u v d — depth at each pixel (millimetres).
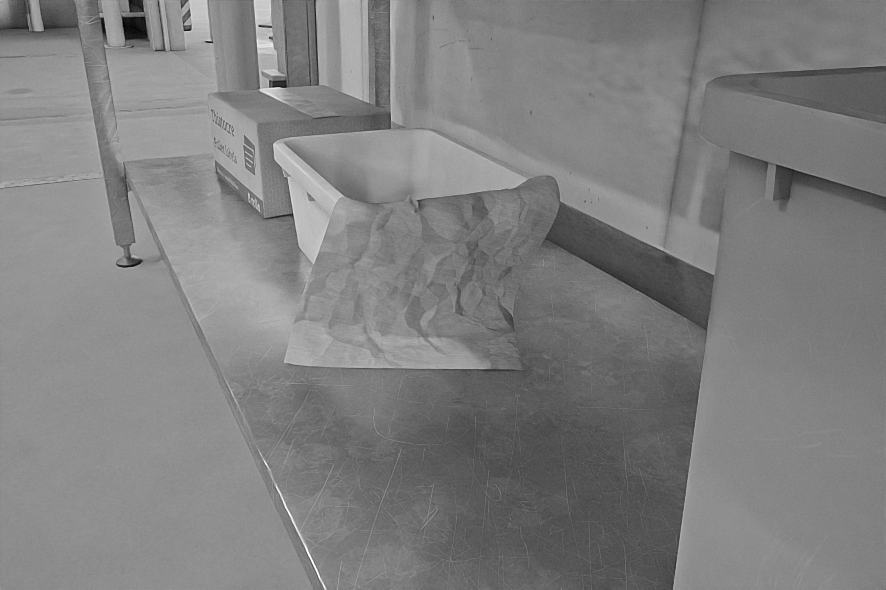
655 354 830
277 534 859
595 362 810
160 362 1207
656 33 1006
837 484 314
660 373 792
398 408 718
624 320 906
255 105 1270
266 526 871
